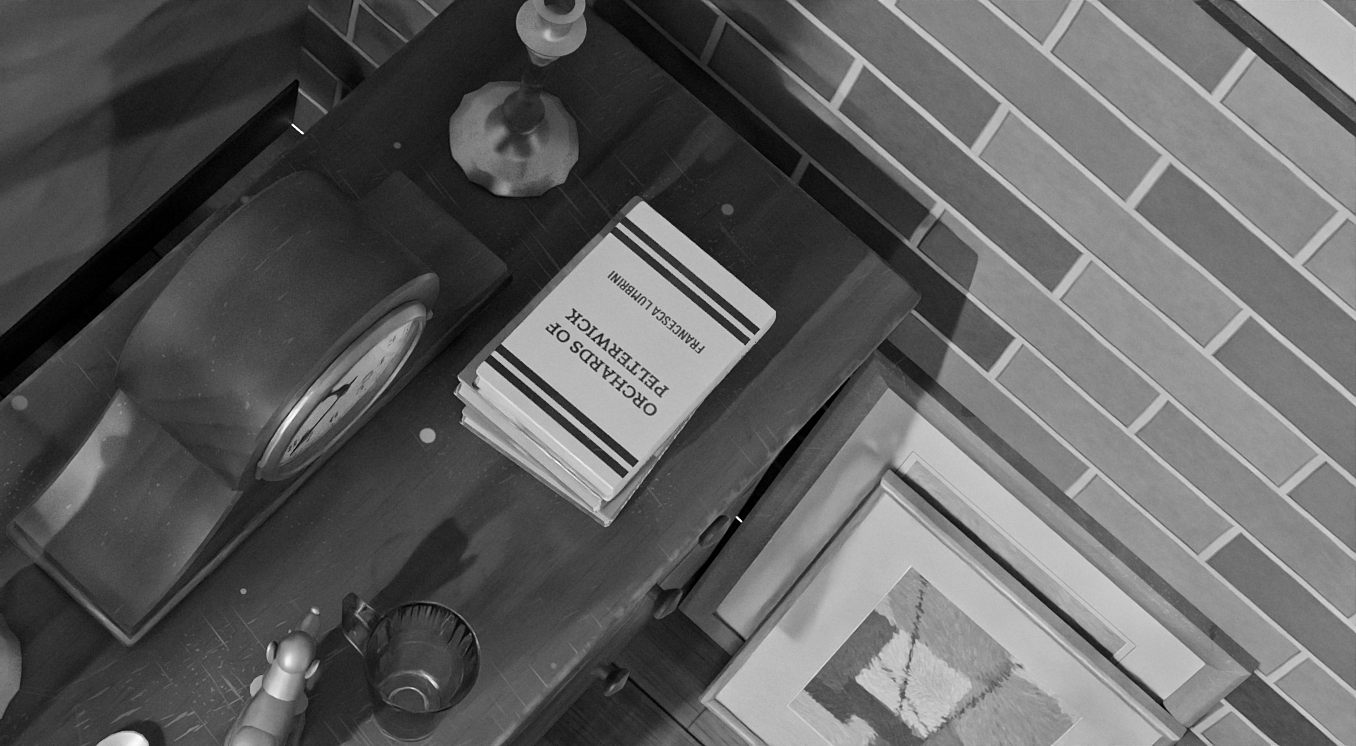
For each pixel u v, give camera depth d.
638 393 2.012
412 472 2.038
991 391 2.407
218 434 1.833
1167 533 2.371
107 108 2.541
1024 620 2.530
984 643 2.579
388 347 1.934
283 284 1.815
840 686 2.729
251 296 1.811
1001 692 2.600
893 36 2.136
